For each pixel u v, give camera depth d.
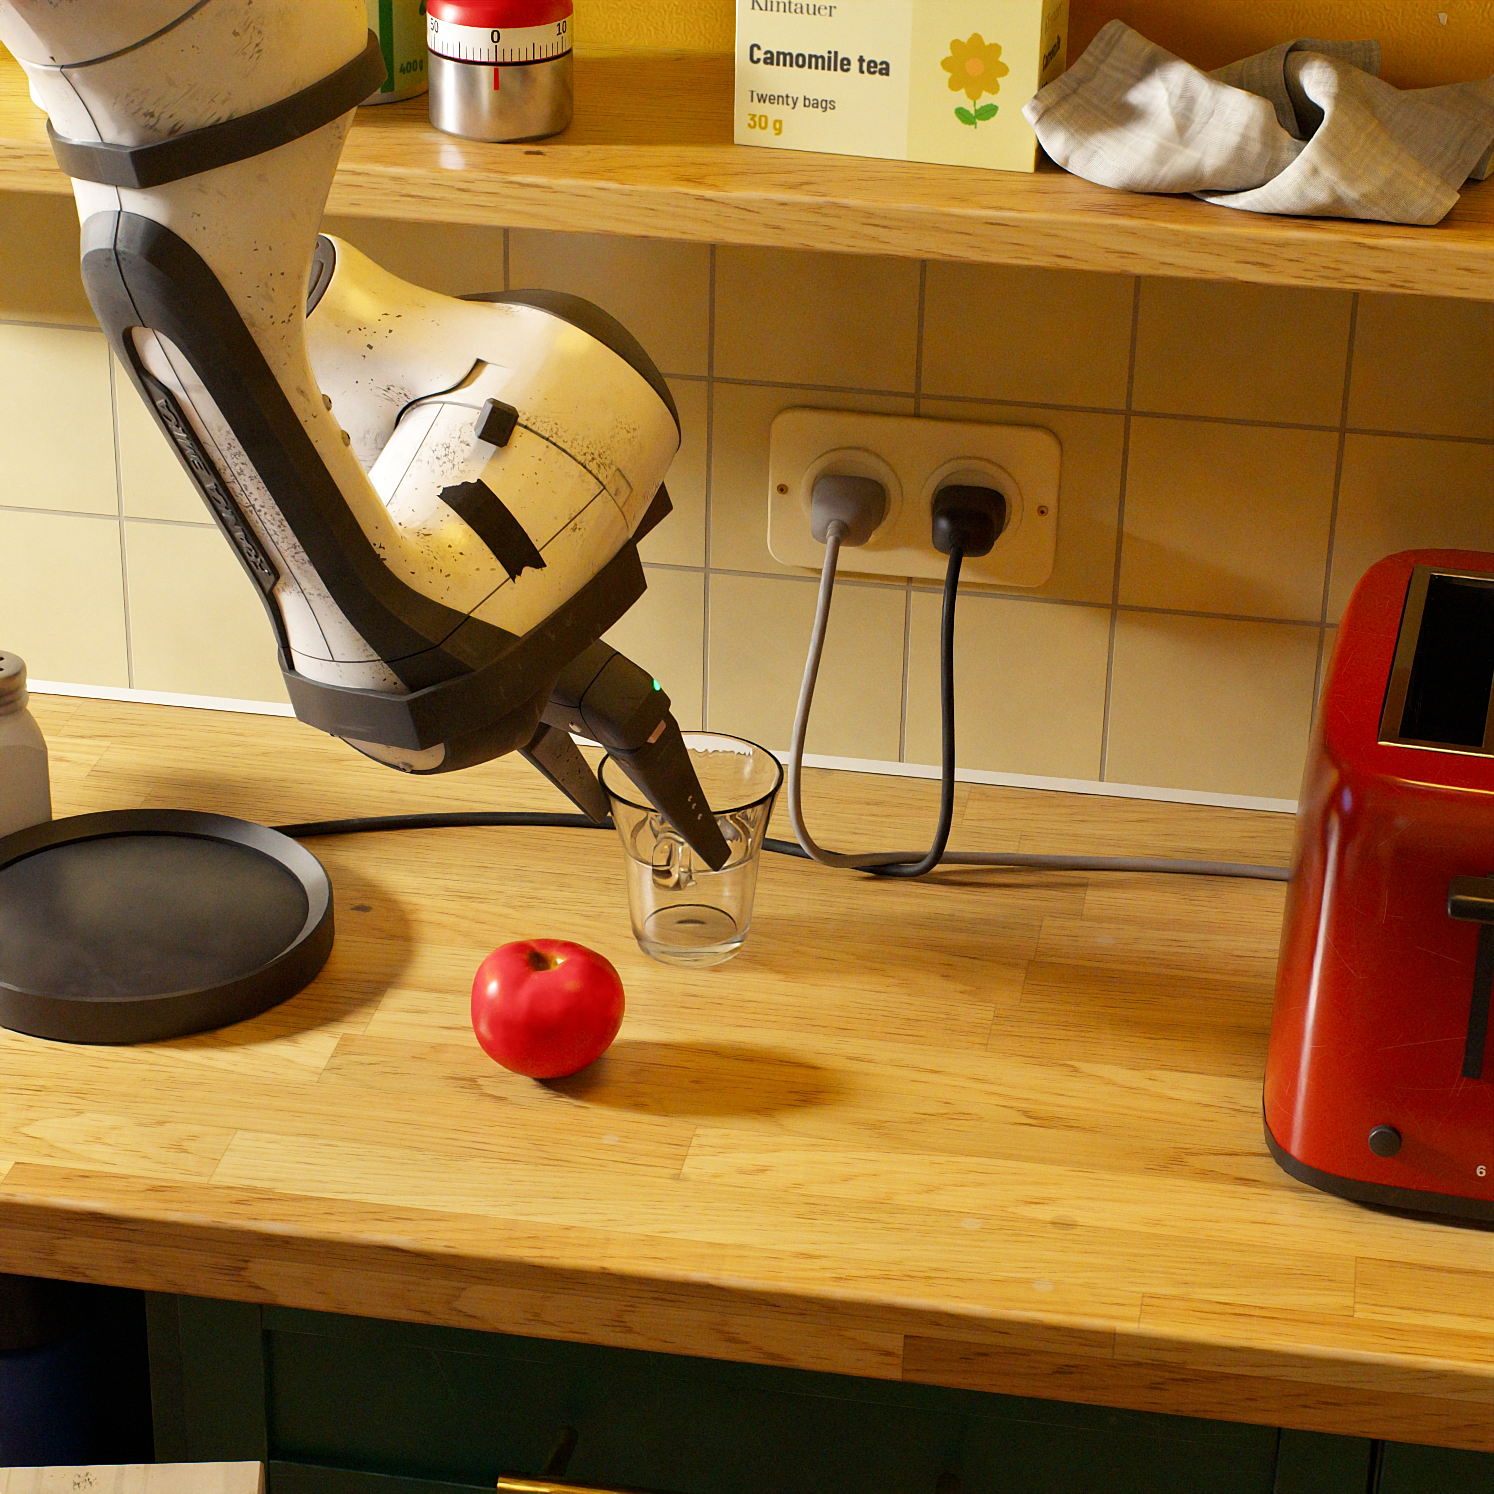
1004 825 1.769
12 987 1.566
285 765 1.812
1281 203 1.463
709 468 1.763
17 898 1.651
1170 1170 1.496
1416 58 1.626
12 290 1.787
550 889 1.702
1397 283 1.455
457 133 1.541
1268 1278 1.428
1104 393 1.711
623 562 1.330
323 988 1.615
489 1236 1.443
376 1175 1.481
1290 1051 1.464
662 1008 1.606
